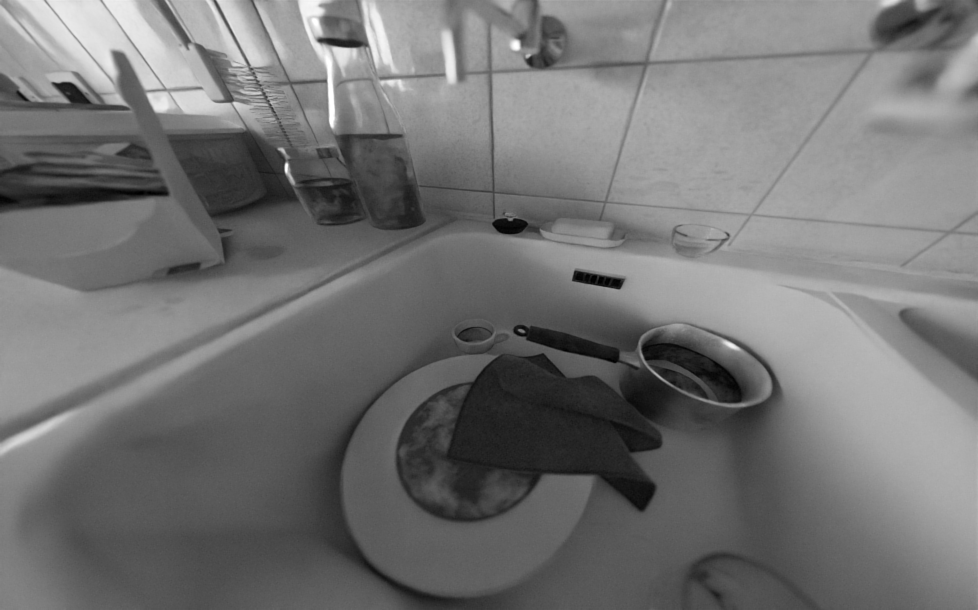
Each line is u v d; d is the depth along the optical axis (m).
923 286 0.243
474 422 0.276
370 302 0.265
